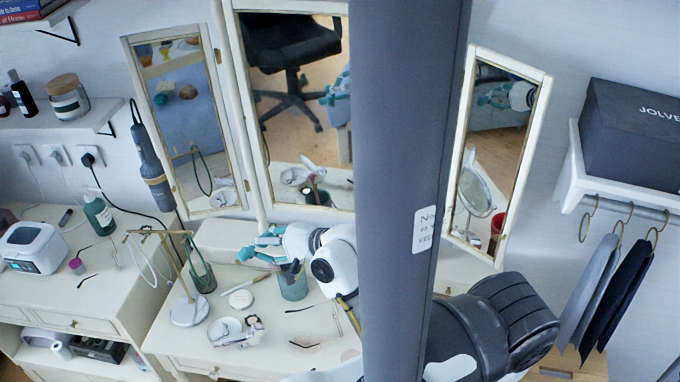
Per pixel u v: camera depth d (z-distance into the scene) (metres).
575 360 1.660
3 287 1.211
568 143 1.086
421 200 0.244
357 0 0.164
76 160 1.265
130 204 1.412
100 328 1.280
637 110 0.856
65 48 0.953
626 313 1.571
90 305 1.202
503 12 0.849
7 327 1.504
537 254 1.410
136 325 1.316
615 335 1.678
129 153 1.238
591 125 0.895
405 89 0.189
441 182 0.244
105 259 1.289
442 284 1.369
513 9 0.841
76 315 1.232
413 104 0.196
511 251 1.416
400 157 0.219
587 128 0.923
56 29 0.907
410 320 0.332
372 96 0.196
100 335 1.315
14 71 0.919
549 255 1.407
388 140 0.212
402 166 0.223
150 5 0.873
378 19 0.166
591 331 1.453
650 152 0.835
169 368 1.350
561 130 1.060
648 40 0.844
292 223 0.885
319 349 1.286
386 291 0.303
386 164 0.223
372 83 0.190
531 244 1.381
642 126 0.824
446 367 0.513
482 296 0.574
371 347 0.366
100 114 1.032
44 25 0.767
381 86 0.190
